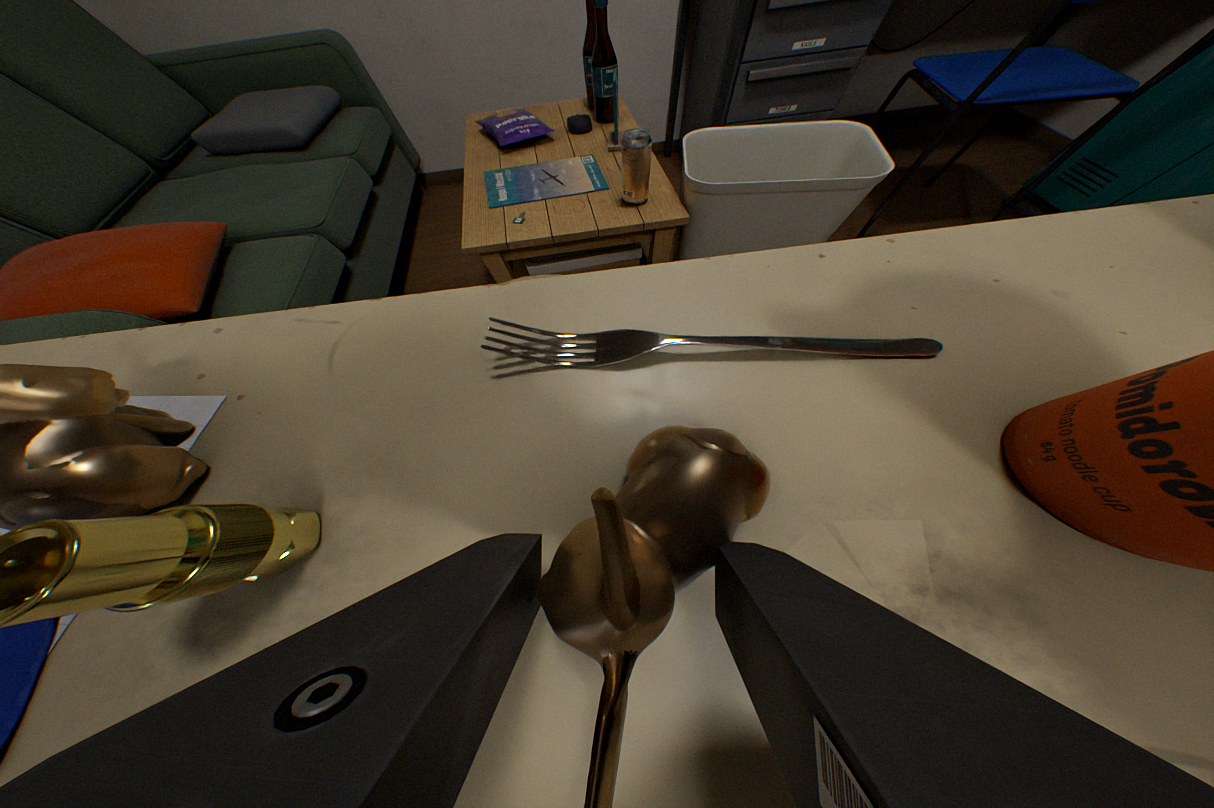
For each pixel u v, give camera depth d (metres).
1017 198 0.997
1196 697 0.082
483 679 0.050
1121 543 0.093
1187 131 0.822
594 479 0.121
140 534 0.077
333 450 0.136
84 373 0.123
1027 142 1.395
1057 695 0.084
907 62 1.333
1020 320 0.140
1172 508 0.077
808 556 0.103
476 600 0.056
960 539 0.102
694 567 0.076
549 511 0.117
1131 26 1.109
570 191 0.743
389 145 1.239
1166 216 0.164
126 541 0.074
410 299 0.178
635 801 0.081
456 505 0.120
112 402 0.123
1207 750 0.077
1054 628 0.090
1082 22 1.206
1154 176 0.881
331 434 0.139
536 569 0.080
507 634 0.061
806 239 0.730
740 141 0.731
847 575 0.100
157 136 0.939
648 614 0.059
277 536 0.104
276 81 1.071
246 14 1.030
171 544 0.080
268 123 0.914
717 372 0.140
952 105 0.810
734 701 0.088
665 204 0.696
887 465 0.115
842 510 0.109
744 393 0.134
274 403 0.150
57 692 0.101
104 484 0.107
